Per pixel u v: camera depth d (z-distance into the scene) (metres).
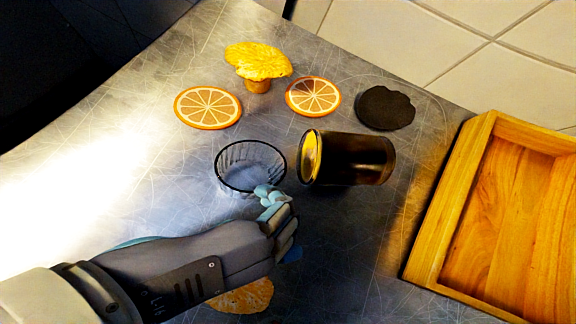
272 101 0.408
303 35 0.450
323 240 0.367
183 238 0.159
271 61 0.358
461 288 0.374
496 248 0.399
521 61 0.391
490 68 0.414
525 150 0.456
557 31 0.353
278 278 0.344
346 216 0.382
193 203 0.348
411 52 0.438
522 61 0.391
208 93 0.384
